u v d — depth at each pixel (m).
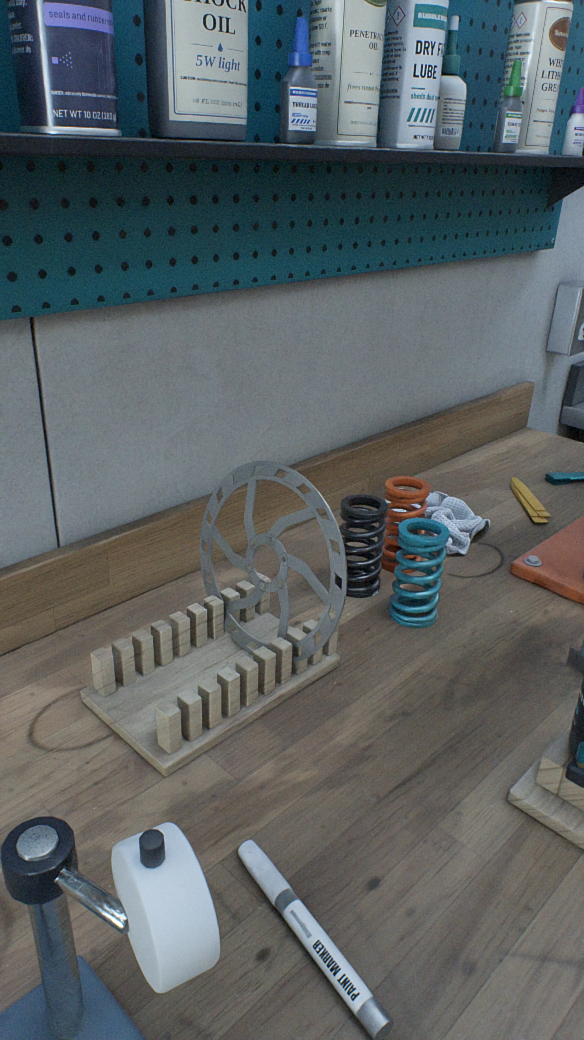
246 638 0.679
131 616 0.745
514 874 0.493
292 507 0.912
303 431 0.908
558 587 0.806
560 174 1.066
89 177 0.580
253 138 0.678
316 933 0.436
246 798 0.543
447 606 0.782
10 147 0.427
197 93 0.516
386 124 0.703
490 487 1.065
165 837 0.296
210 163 0.655
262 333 0.803
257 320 0.791
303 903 0.469
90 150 0.462
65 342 0.640
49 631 0.710
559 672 0.688
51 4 0.437
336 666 0.681
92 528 0.729
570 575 0.817
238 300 0.762
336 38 0.609
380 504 0.769
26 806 0.529
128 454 0.729
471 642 0.726
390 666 0.687
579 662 0.688
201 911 0.278
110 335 0.669
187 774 0.561
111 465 0.719
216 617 0.685
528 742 0.605
